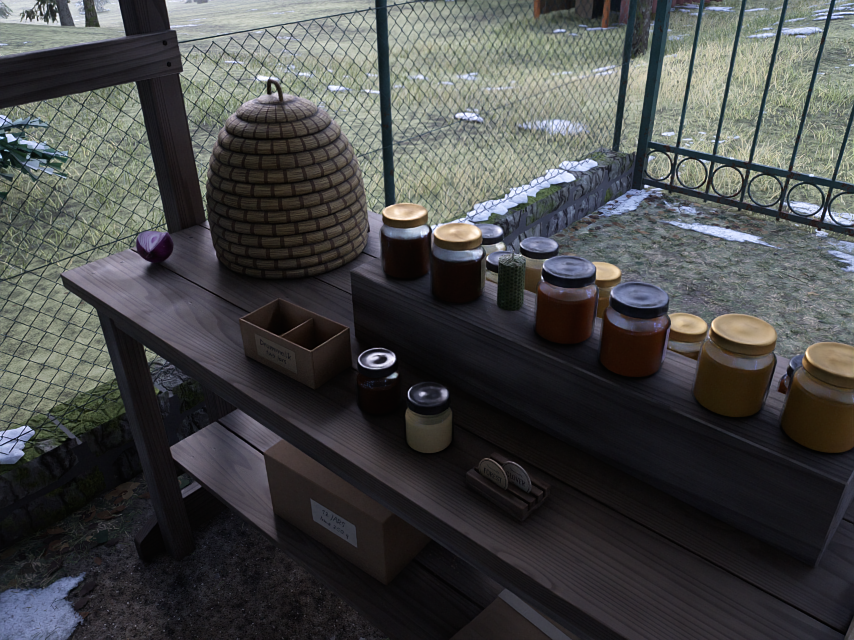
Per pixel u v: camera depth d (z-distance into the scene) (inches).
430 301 42.36
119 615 67.19
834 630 29.38
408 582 55.57
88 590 69.44
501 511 35.09
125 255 59.62
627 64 144.37
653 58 142.25
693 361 36.82
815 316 110.84
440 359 43.41
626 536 33.67
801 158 171.38
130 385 61.26
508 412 41.25
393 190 104.83
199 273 56.73
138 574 71.13
